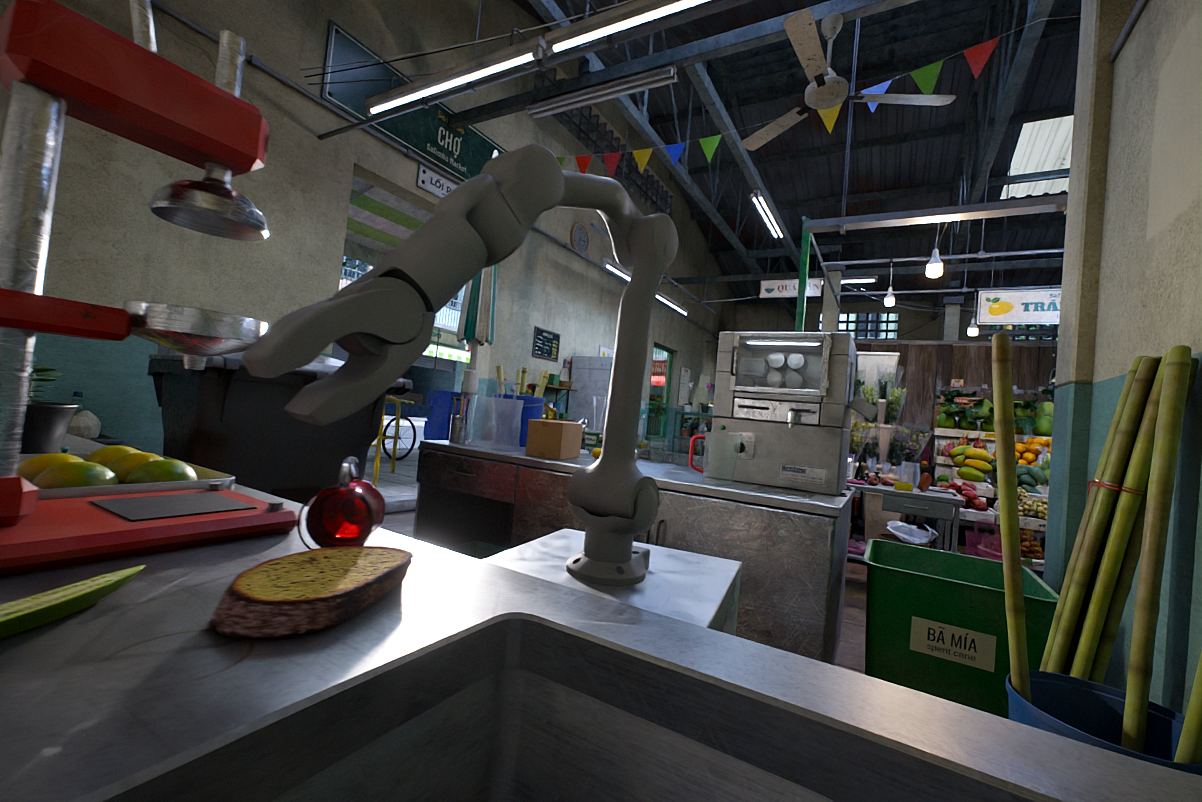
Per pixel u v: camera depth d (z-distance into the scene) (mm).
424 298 444
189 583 374
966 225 5948
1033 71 5926
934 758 252
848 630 2661
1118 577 1099
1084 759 263
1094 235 1659
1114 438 1134
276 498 675
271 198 3334
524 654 375
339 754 265
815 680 317
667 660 326
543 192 518
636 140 7664
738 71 6986
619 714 338
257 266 3289
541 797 363
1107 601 1091
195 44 2940
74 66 402
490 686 369
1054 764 256
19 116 395
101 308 433
